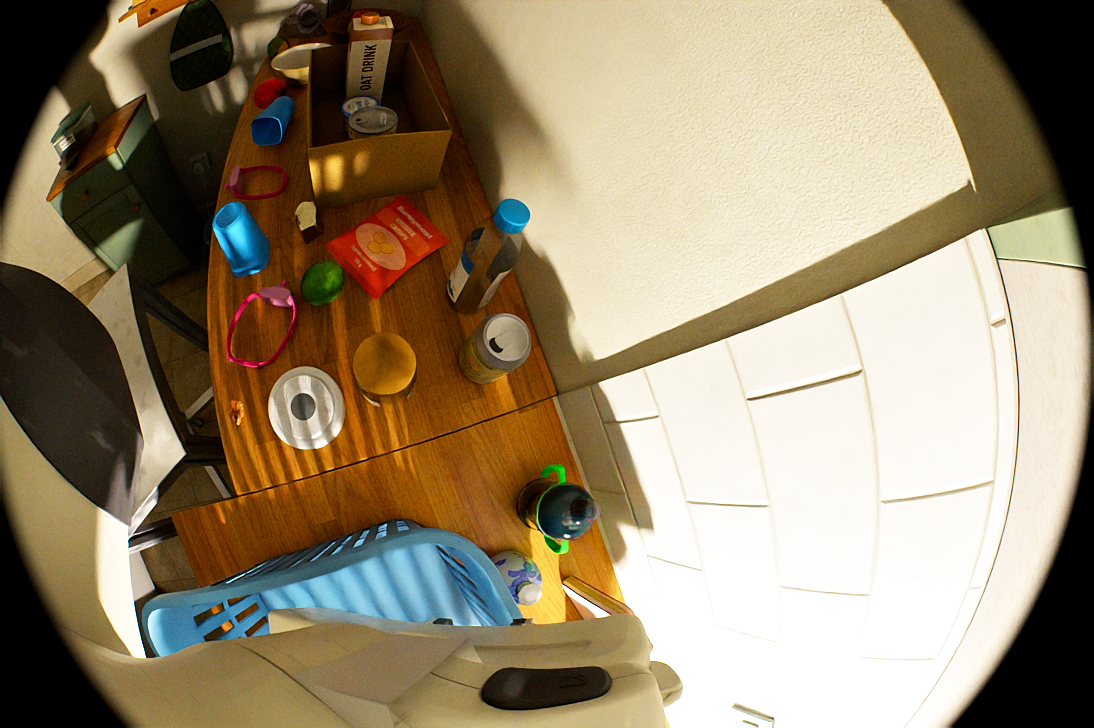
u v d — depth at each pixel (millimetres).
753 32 115
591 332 387
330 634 54
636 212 279
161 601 66
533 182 403
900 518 105
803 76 107
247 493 268
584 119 291
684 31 157
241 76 480
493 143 463
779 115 137
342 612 136
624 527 405
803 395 177
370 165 363
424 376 408
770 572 209
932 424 90
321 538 296
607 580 434
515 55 343
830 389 158
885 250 110
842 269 141
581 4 217
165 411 258
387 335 312
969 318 61
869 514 129
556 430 467
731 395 233
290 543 275
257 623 210
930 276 82
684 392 276
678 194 235
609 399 374
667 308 282
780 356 189
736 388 228
